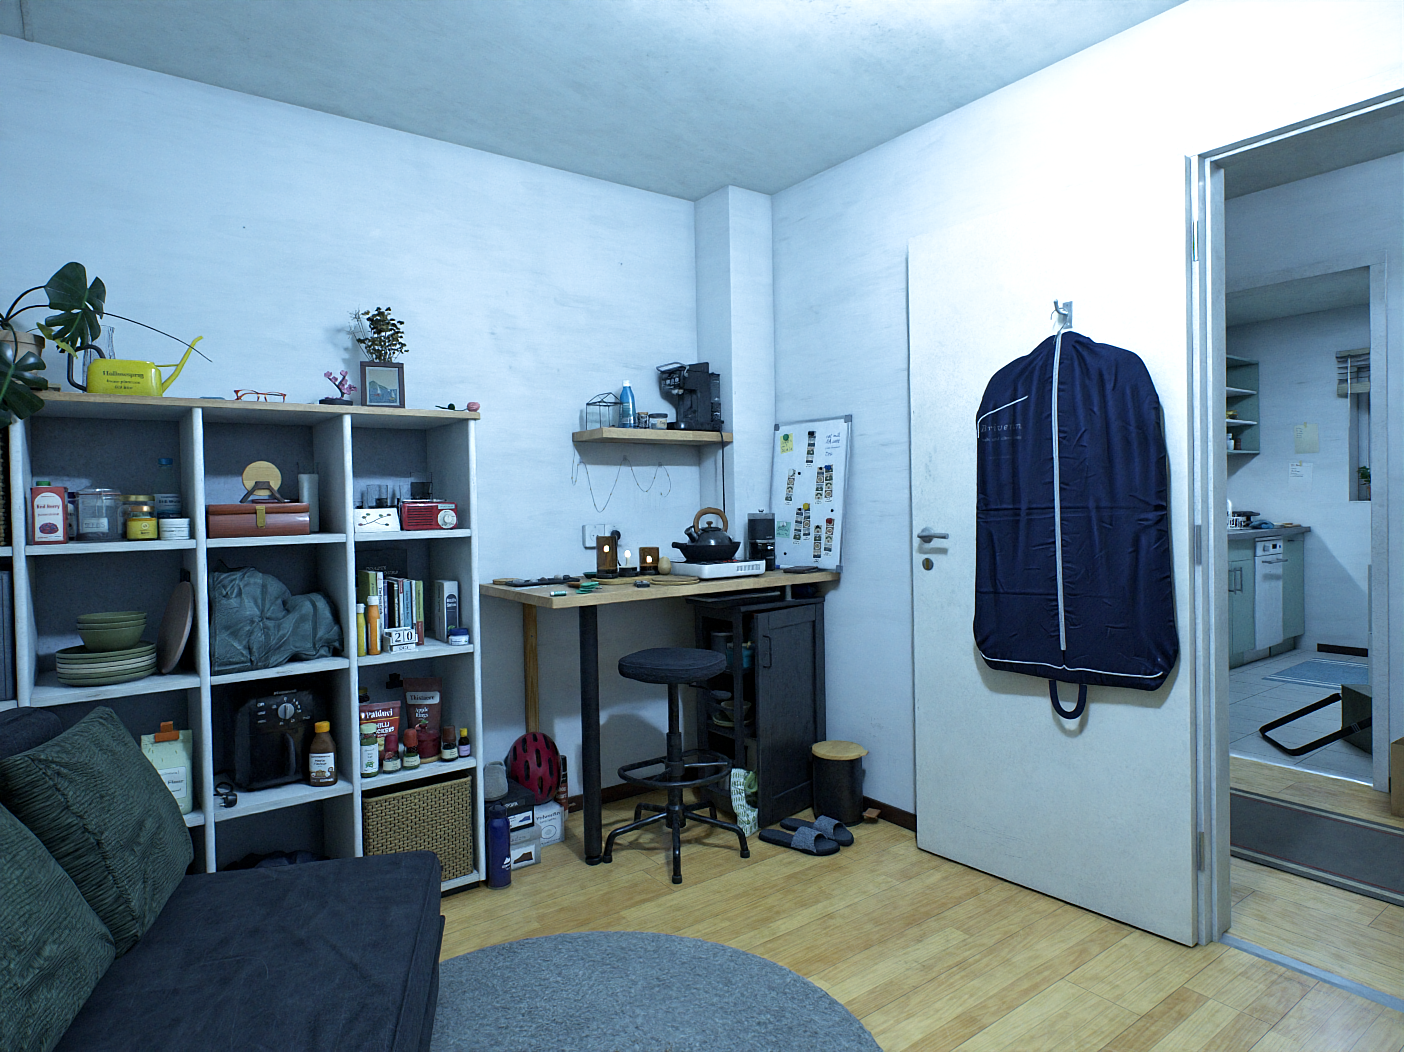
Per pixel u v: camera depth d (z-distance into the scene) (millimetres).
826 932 2264
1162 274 2152
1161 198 2149
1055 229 2365
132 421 2345
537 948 2198
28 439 2124
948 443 2649
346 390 2388
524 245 3068
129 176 2356
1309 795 3202
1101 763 2305
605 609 3274
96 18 2130
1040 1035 1816
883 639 3037
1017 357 2463
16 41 2209
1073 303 2331
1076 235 2320
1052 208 2370
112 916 1511
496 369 3005
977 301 2558
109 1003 1372
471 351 2950
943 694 2688
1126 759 2253
